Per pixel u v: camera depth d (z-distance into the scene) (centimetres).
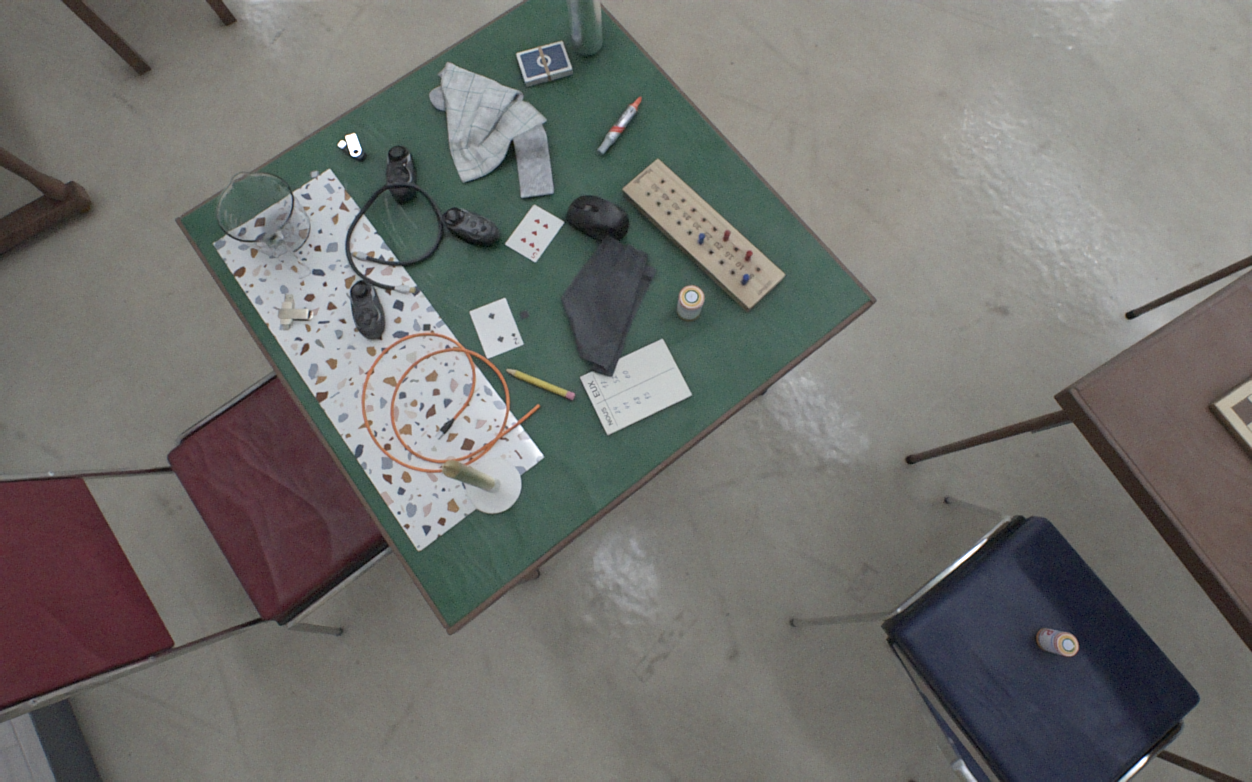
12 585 90.4
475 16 204.6
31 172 170.0
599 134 111.6
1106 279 181.1
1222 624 158.8
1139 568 162.2
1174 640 158.0
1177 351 101.3
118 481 169.9
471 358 101.5
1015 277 181.5
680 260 105.8
